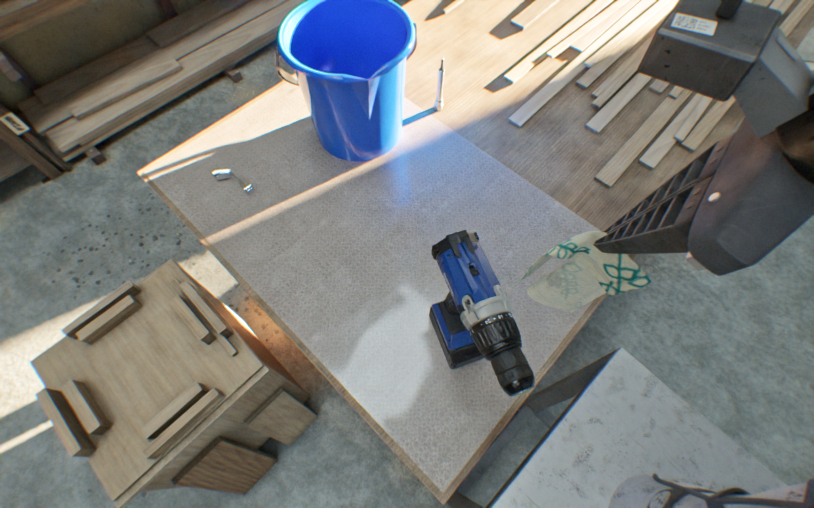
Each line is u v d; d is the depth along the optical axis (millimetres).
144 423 924
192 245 1788
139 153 2033
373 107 841
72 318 1630
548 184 960
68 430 871
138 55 2194
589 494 654
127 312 1027
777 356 1566
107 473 877
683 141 1011
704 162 271
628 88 1099
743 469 671
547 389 1134
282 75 900
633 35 1206
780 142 187
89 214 1862
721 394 1499
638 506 593
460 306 552
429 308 813
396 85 842
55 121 1964
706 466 673
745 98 187
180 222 1843
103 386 962
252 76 2300
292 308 812
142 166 1994
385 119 894
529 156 1000
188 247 1783
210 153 1000
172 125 2123
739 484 661
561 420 707
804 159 181
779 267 1745
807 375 1532
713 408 1476
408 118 1058
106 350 1002
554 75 1138
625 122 1054
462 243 572
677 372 1536
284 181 961
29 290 1686
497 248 878
